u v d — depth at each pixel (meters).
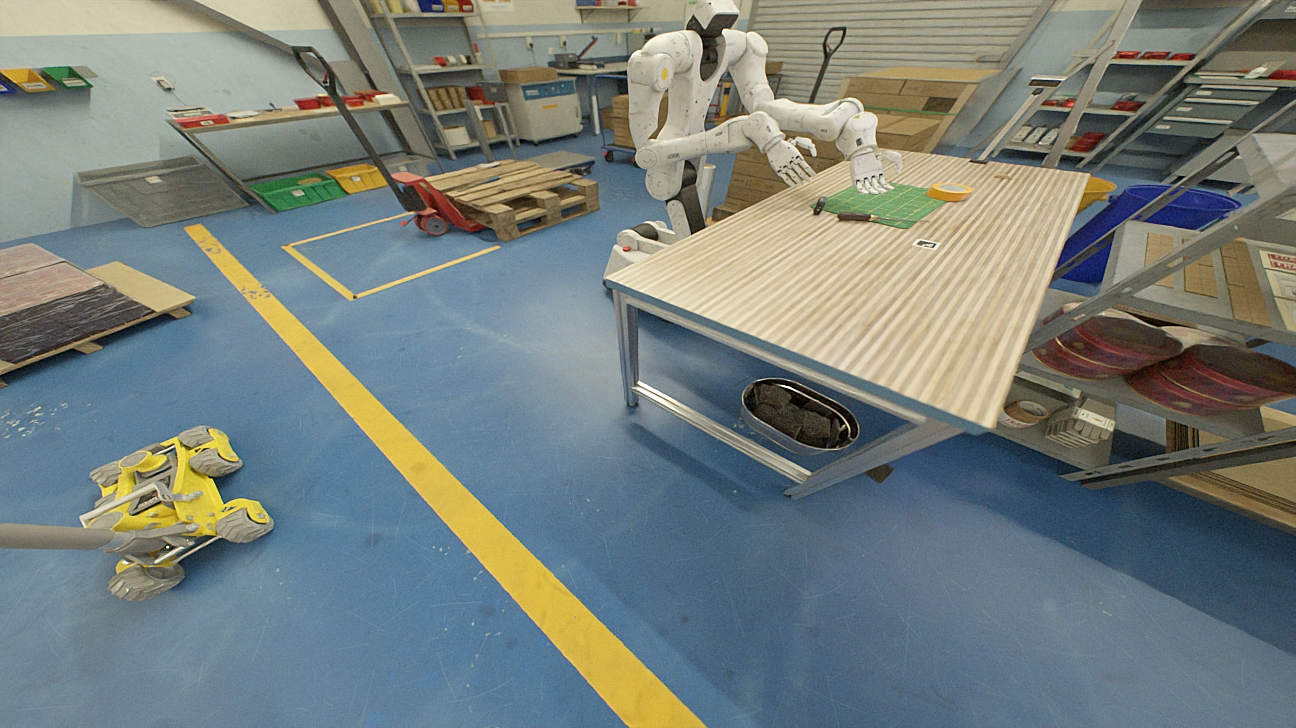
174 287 2.066
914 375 0.580
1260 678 0.837
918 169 1.356
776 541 1.076
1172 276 0.830
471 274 2.267
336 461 1.302
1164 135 3.363
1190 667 0.854
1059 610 0.939
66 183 2.771
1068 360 0.962
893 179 1.278
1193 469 0.950
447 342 1.782
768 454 1.073
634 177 3.629
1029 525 1.097
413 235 2.708
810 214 1.063
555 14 4.247
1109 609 0.939
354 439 1.370
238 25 2.779
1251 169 0.716
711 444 1.326
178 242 2.691
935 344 0.634
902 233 0.959
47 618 0.966
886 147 2.137
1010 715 0.800
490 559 1.053
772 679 0.851
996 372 0.581
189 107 2.631
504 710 0.821
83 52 2.483
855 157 0.985
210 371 1.660
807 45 4.377
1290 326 0.696
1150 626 0.912
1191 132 2.934
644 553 1.058
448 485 1.226
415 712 0.821
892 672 0.856
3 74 2.347
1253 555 1.026
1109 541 1.059
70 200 2.832
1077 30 3.242
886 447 0.684
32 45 2.354
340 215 3.026
